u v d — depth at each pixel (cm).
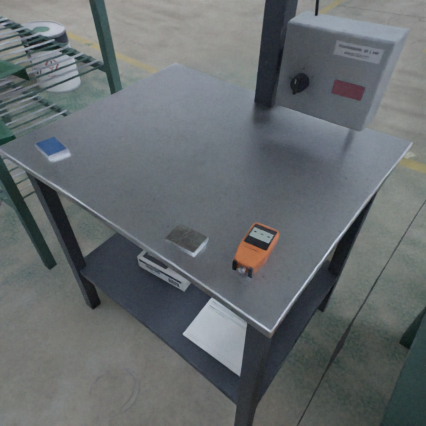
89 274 128.2
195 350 108.8
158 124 101.6
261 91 105.8
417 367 103.3
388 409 96.2
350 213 76.5
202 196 80.6
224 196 80.6
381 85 83.5
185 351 108.6
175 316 116.4
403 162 210.9
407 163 210.2
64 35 256.0
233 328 113.0
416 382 100.7
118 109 107.2
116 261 132.0
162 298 121.0
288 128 99.5
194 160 90.0
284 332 112.6
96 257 133.4
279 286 64.0
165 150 93.0
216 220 75.4
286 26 93.3
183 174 86.2
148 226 74.4
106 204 79.1
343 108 89.2
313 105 93.5
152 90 115.2
